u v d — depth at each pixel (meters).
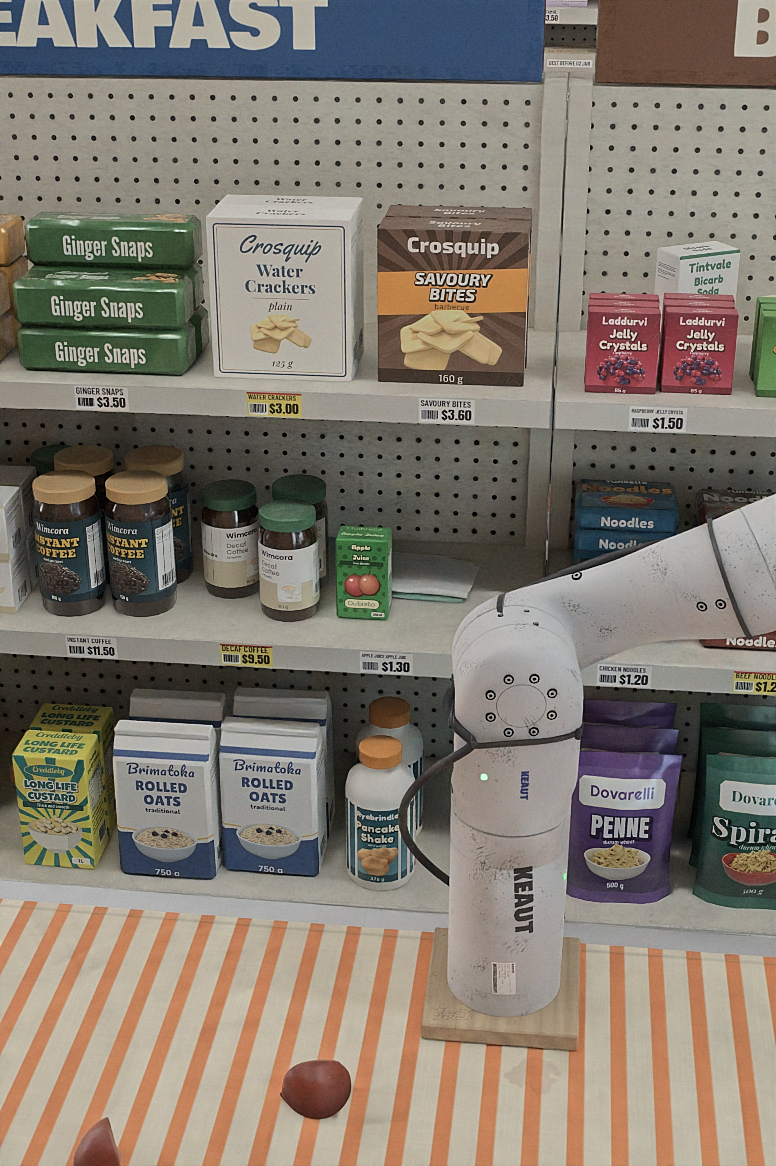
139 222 1.796
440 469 2.074
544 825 1.168
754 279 1.920
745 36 1.797
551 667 1.107
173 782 1.939
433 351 1.760
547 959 1.230
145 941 1.350
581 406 1.724
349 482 2.096
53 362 1.807
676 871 2.014
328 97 1.884
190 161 1.936
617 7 1.799
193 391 1.768
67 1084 1.195
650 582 1.139
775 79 1.813
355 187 1.927
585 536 1.926
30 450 2.129
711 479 2.037
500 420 1.741
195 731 1.932
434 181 1.913
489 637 1.124
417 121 1.884
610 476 2.051
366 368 1.828
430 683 2.214
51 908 1.391
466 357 1.758
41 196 1.976
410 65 1.853
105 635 1.872
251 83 1.887
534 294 1.959
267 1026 1.254
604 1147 1.137
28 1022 1.257
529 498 2.062
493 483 2.074
